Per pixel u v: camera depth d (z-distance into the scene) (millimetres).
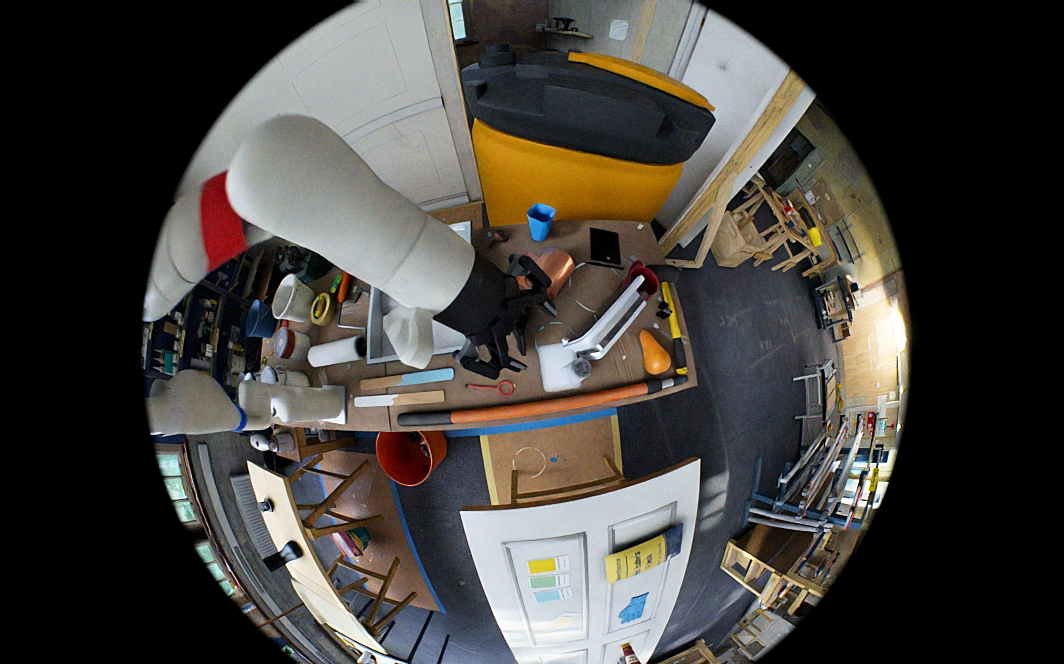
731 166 486
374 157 884
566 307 564
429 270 138
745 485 1131
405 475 1017
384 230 106
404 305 174
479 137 567
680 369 513
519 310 251
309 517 540
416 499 1175
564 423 1278
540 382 530
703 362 1341
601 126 346
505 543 484
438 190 1376
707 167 809
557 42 891
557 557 474
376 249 109
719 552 995
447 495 1189
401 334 159
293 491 1093
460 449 1248
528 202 713
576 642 358
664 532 479
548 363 537
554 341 548
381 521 1122
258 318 442
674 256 1497
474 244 599
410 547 1089
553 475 1220
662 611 376
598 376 533
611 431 1266
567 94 277
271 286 1324
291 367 531
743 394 1290
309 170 50
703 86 327
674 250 1509
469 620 924
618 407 1294
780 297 1477
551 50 1011
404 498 1173
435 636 815
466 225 534
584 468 1226
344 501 1133
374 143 779
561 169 530
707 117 269
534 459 1239
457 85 580
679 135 317
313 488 1129
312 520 544
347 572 950
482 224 1527
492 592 441
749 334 1385
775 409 1250
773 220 1772
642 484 517
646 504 503
